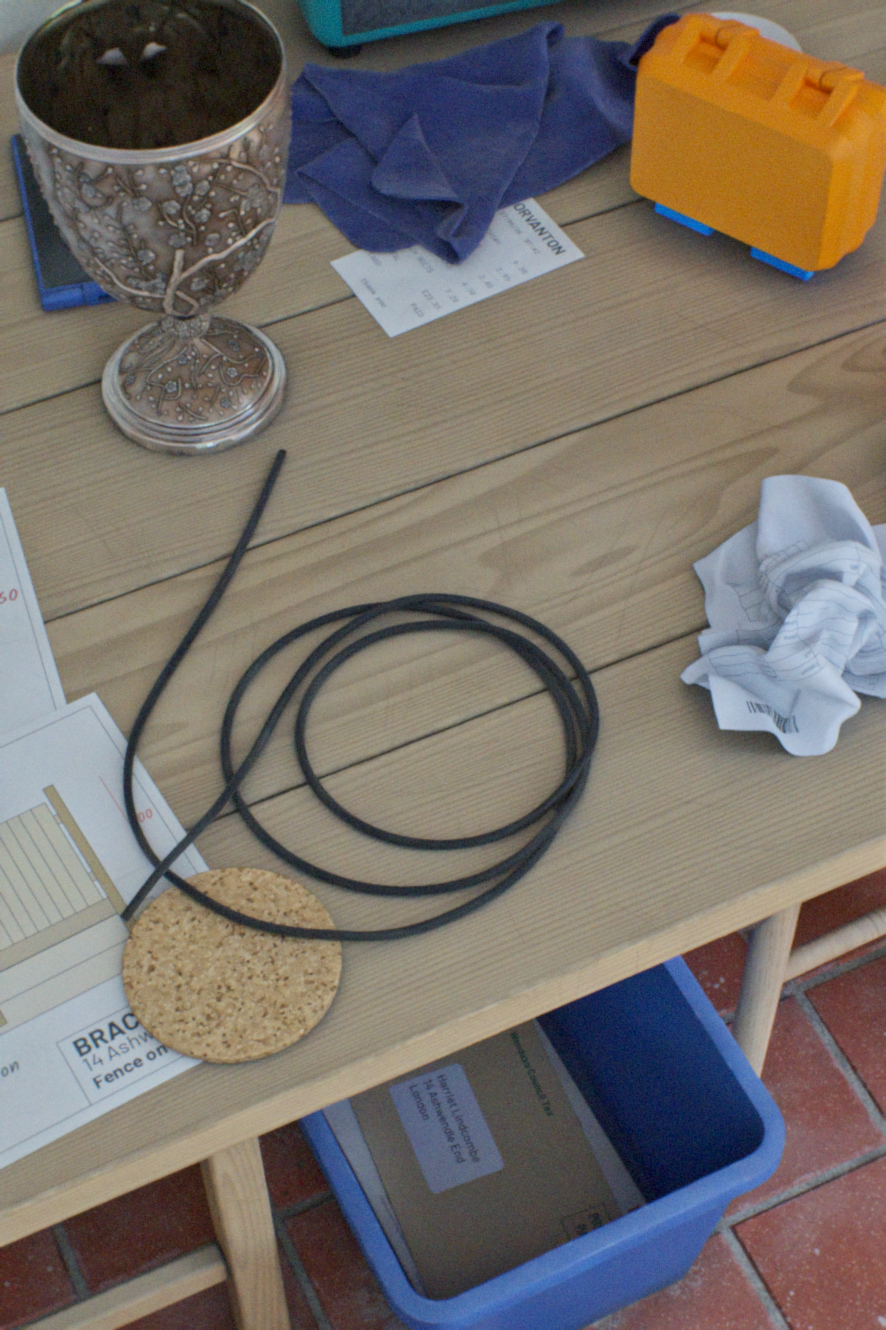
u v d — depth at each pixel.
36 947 1.048
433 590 1.175
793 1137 1.802
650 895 1.061
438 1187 1.767
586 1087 1.825
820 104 1.232
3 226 1.348
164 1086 1.005
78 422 1.250
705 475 1.220
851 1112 1.814
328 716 1.127
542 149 1.374
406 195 1.325
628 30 1.452
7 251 1.335
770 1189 1.776
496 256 1.325
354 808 1.093
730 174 1.271
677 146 1.282
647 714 1.125
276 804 1.095
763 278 1.312
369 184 1.357
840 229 1.263
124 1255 1.750
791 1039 1.854
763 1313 1.715
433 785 1.101
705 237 1.333
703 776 1.102
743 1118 1.576
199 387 1.229
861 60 1.430
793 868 1.069
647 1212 1.509
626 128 1.382
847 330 1.286
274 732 1.121
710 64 1.254
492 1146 1.787
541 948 1.045
